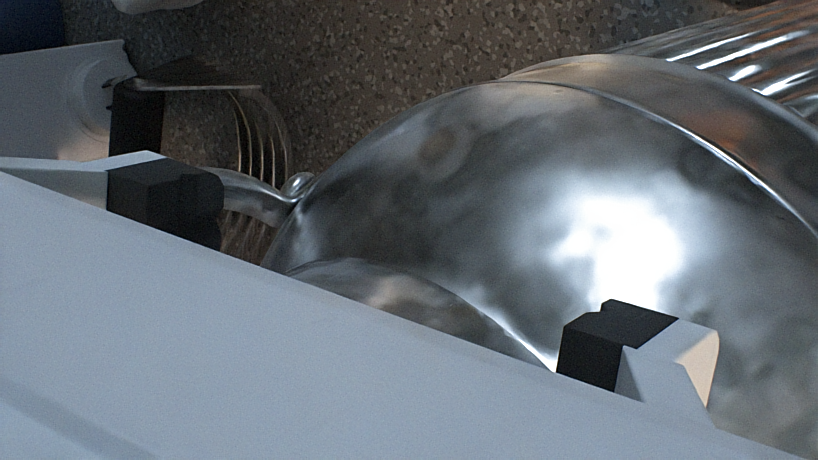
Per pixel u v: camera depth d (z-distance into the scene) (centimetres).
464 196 18.4
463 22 51.8
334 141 58.1
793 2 26.7
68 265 11.7
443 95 21.8
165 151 66.7
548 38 49.2
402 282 17.9
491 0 50.6
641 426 9.7
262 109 58.1
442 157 19.3
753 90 19.7
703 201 17.0
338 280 18.2
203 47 63.0
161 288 11.4
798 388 15.6
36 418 9.2
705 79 20.2
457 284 17.7
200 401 9.3
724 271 16.3
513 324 16.9
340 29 56.5
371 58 55.6
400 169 19.8
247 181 24.0
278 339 10.6
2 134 59.8
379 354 10.5
